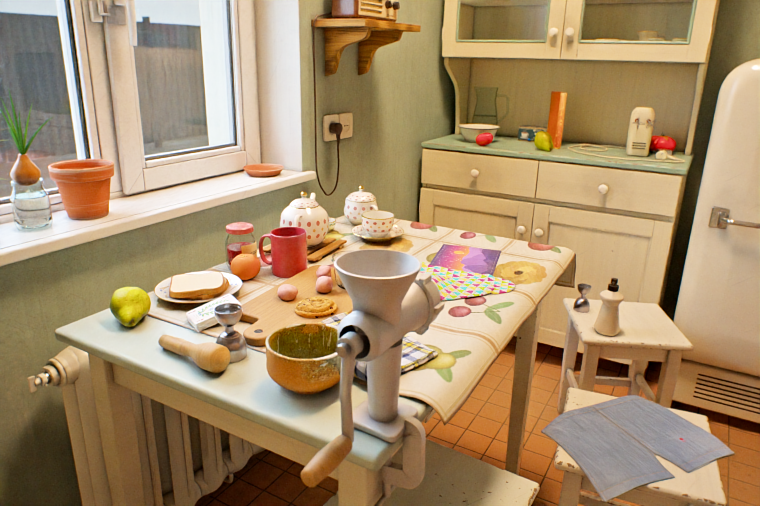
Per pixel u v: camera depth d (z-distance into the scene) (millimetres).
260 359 957
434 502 1083
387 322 702
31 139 1150
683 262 2507
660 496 1167
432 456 1208
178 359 951
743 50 2201
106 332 1037
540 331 2418
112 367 1071
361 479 798
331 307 1089
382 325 693
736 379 2003
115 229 1249
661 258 2103
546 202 2281
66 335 1029
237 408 837
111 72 1372
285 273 1296
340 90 1940
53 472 1255
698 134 2350
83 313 1252
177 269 1461
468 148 2372
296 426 789
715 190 1847
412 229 1688
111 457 1133
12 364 1135
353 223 1709
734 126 1773
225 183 1652
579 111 2526
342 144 2008
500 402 2186
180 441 1410
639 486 1136
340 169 2025
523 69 2599
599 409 1378
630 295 2200
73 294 1223
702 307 1954
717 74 2263
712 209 1860
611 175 2114
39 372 1187
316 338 930
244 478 1766
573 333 2009
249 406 830
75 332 1034
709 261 1906
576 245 2254
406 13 2230
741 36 2192
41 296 1162
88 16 1313
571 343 2021
